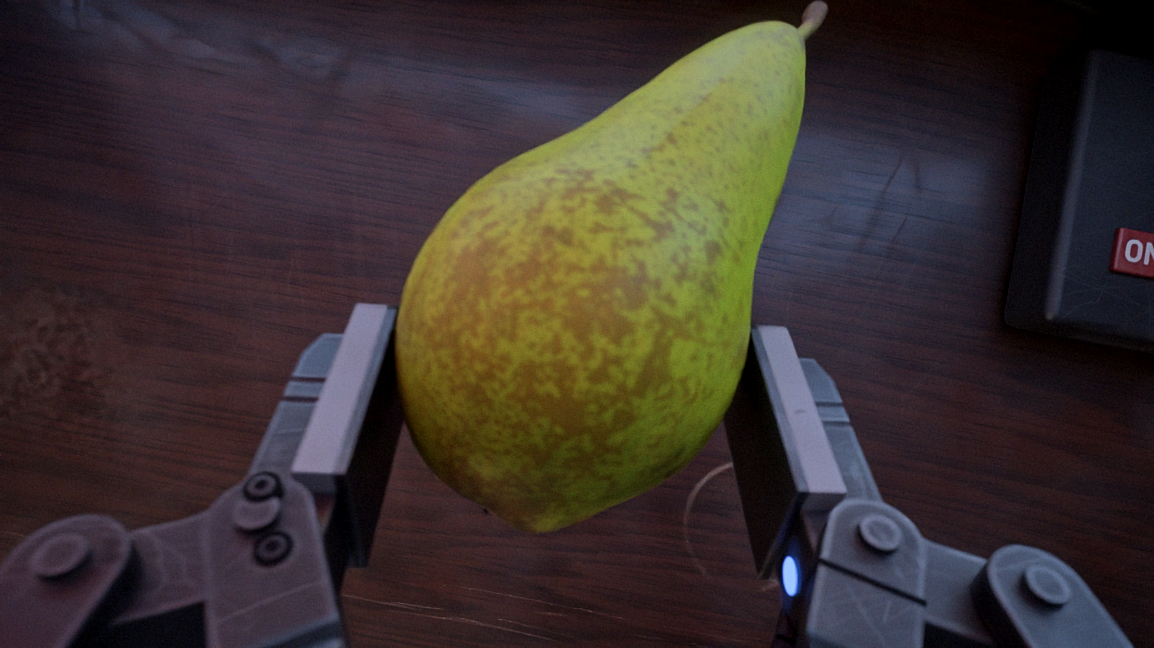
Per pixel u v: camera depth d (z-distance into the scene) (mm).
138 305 315
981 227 320
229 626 70
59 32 319
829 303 318
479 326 91
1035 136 314
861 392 317
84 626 70
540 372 90
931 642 85
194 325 315
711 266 97
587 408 91
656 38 321
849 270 318
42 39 319
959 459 316
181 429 313
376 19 320
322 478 88
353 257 317
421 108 319
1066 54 323
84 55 319
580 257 90
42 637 68
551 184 97
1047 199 297
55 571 72
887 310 318
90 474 312
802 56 122
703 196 100
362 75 319
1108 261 284
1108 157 285
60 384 314
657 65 321
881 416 316
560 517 105
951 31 323
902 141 321
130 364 314
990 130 321
